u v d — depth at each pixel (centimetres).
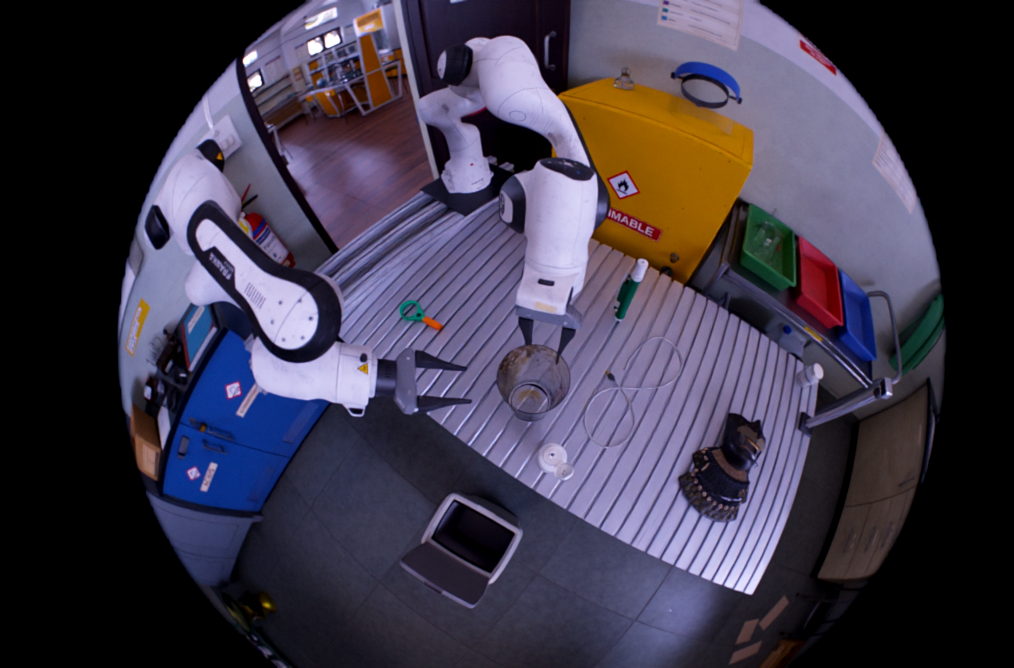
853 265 73.3
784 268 77.1
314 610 85.5
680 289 81.8
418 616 93.6
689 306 80.5
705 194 67.5
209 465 67.3
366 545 108.8
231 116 44.4
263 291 21.0
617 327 76.1
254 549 95.8
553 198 31.4
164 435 43.1
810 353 122.6
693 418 66.0
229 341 68.4
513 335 75.6
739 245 82.7
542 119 40.2
